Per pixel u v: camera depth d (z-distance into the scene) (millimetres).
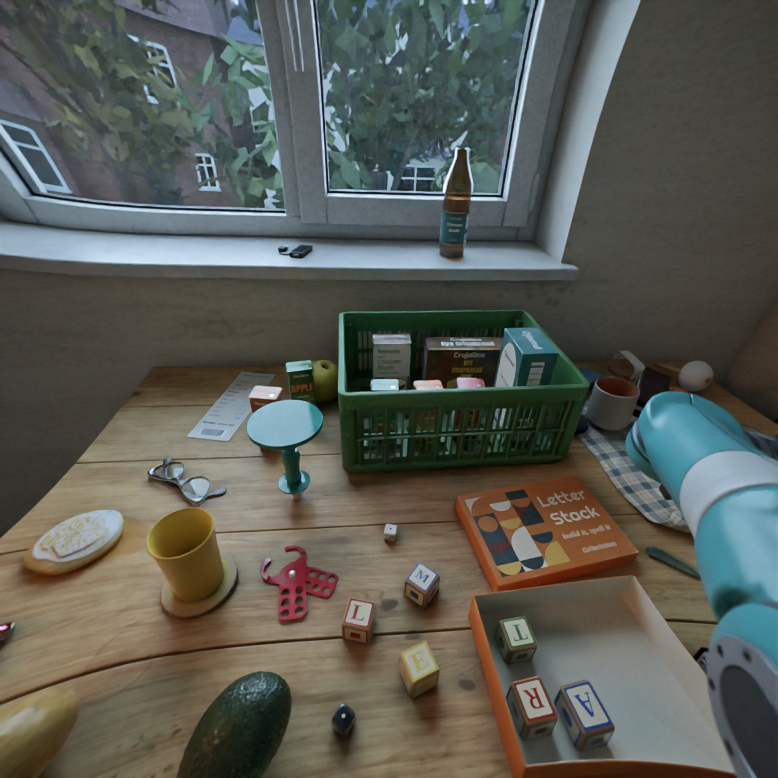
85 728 448
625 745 441
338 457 749
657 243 940
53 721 413
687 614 547
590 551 584
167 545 519
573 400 671
